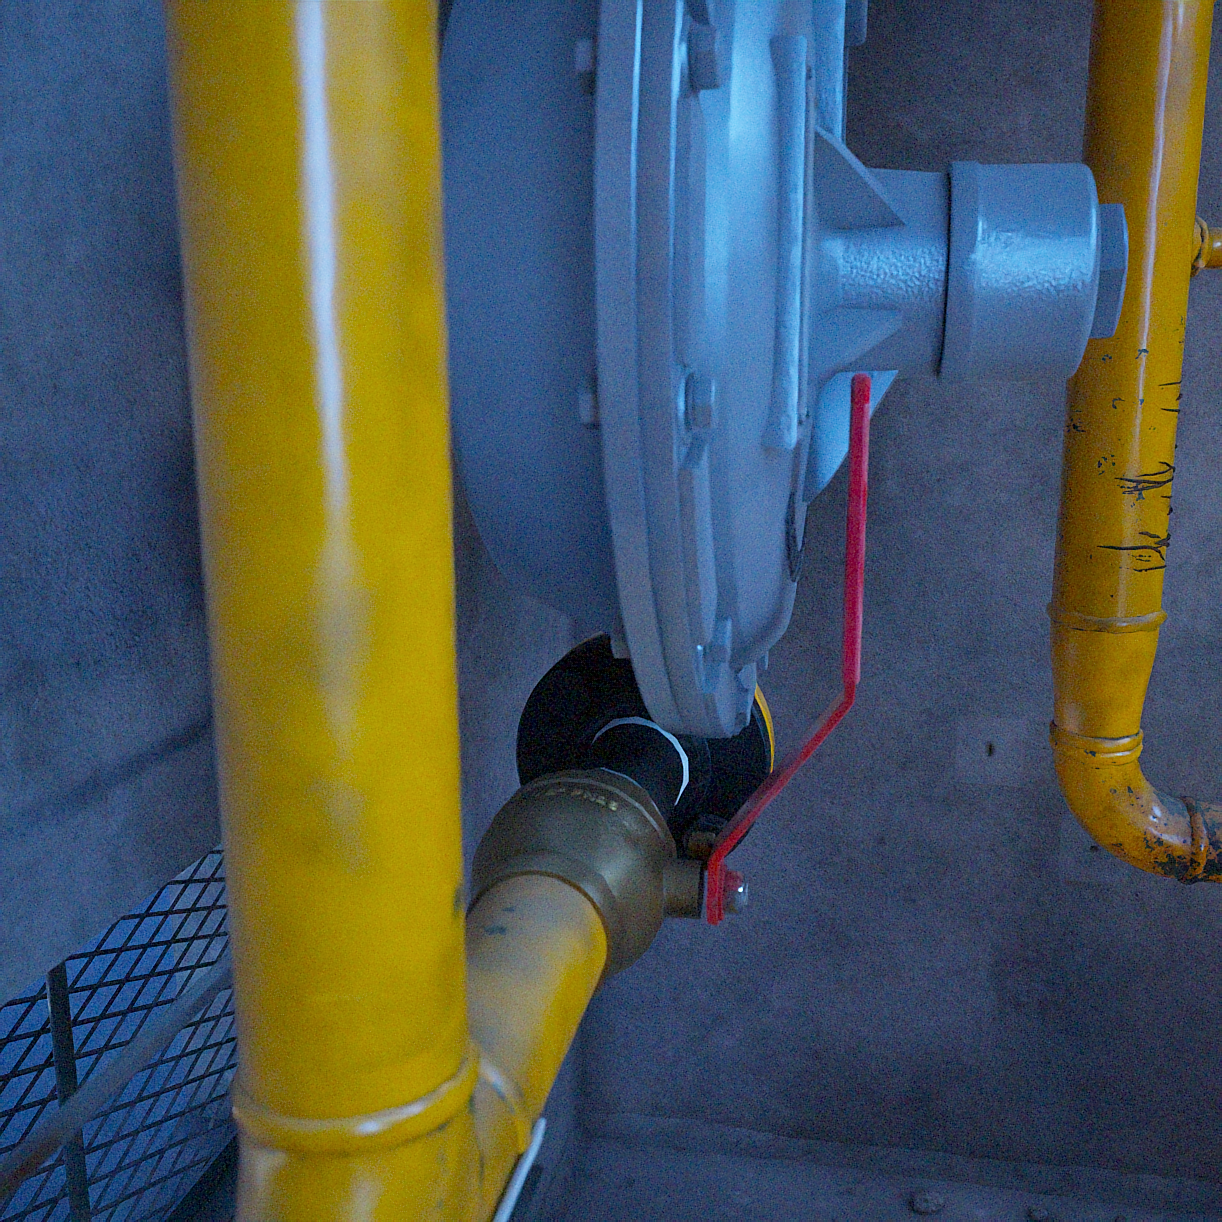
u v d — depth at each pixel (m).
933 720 1.189
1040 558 1.139
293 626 0.219
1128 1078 1.221
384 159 0.209
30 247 0.416
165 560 0.504
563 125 0.336
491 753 0.968
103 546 0.462
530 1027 0.332
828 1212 1.216
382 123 0.208
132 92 0.470
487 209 0.351
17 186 0.409
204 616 0.535
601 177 0.301
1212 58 1.032
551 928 0.377
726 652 0.374
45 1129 0.323
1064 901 1.198
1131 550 0.676
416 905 0.237
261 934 0.234
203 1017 0.810
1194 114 0.636
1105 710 0.700
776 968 1.272
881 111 1.091
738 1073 1.305
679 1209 1.221
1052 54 1.055
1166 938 1.186
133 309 0.475
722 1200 1.234
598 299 0.308
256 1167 0.246
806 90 0.340
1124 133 0.639
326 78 0.201
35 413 0.422
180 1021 0.381
